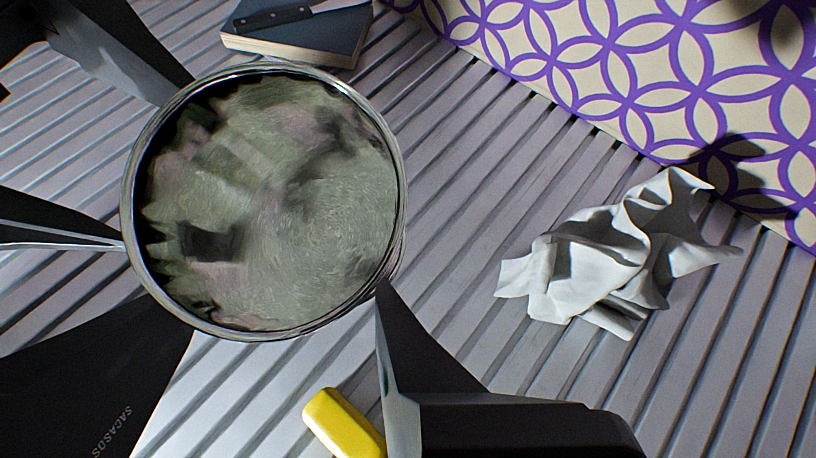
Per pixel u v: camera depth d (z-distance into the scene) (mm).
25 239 128
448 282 424
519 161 498
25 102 502
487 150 503
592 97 503
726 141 435
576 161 503
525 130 521
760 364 402
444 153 513
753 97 390
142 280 96
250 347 395
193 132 112
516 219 462
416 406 54
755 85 382
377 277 97
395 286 432
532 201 473
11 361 77
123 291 403
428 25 591
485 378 395
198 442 349
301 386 381
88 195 449
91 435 85
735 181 460
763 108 391
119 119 497
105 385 88
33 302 396
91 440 85
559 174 507
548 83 529
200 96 105
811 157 394
